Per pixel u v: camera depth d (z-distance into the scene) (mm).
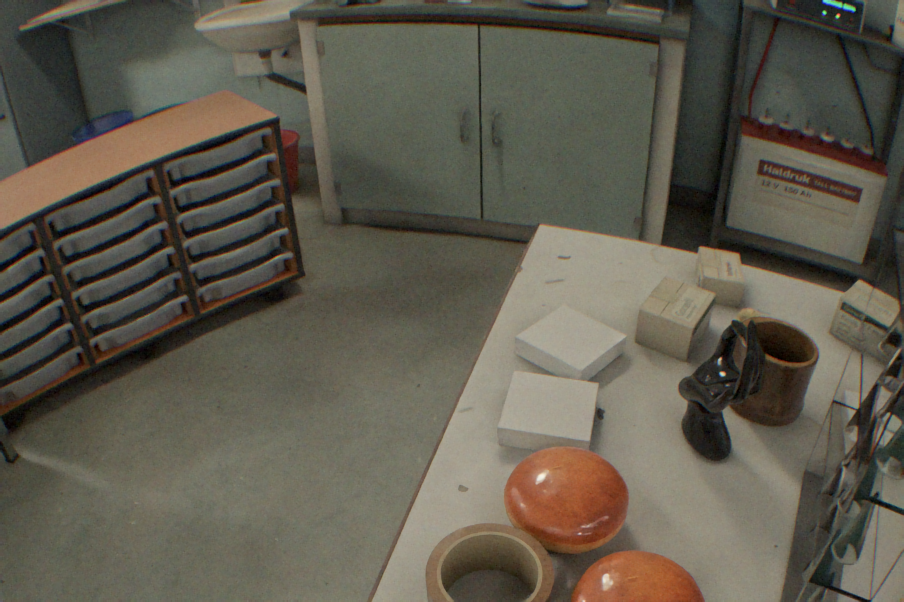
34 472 1840
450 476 735
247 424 1884
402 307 2139
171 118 1799
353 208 2399
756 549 679
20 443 1911
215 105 1824
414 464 1782
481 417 780
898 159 2008
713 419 733
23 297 1665
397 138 2089
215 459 1821
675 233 2390
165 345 2105
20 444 1909
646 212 2097
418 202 2279
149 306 2081
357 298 2176
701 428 735
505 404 753
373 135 2097
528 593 659
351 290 2203
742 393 644
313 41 1849
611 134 1892
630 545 684
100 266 1756
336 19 1770
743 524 695
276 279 2129
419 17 1722
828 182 1993
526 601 597
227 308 2190
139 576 1632
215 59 2412
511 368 823
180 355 2070
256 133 1710
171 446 1856
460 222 2347
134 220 1715
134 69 2482
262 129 1711
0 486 1821
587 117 1867
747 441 756
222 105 1816
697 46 1958
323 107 2057
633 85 1735
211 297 2063
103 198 1604
